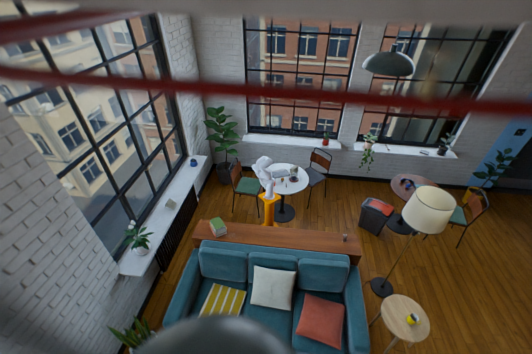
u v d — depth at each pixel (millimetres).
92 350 2211
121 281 2505
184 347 509
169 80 384
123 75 390
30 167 1555
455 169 4526
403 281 3322
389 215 3611
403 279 3343
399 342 2770
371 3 455
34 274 1637
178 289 2542
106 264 2271
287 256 2615
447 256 3634
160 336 559
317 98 371
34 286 1648
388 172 4727
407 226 4021
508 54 3347
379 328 2874
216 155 4921
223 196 4480
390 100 362
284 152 4703
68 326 1938
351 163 4700
